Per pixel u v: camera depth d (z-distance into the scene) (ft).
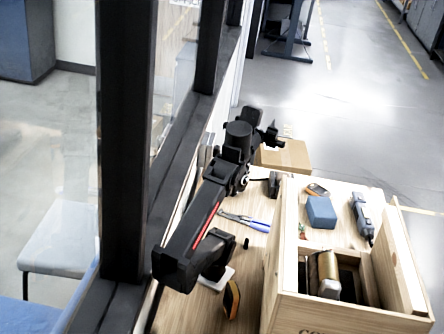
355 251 4.435
